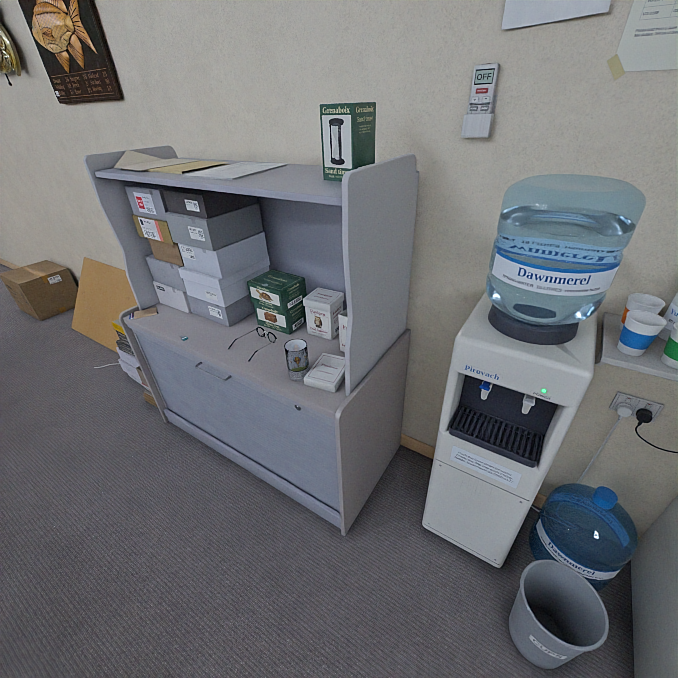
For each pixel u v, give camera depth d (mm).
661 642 979
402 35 957
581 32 776
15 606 1262
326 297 1348
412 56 968
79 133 2018
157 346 1601
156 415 2027
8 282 2949
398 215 1041
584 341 867
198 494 1602
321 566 1335
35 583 1322
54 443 1881
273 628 1182
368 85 1064
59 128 2106
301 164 1290
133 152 1415
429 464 1689
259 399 1322
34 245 3325
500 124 935
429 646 1128
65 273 3055
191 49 1340
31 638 1183
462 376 1044
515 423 1070
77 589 1300
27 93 2110
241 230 1369
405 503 1531
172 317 1589
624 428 1150
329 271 1467
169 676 1091
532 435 1032
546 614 1183
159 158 1476
